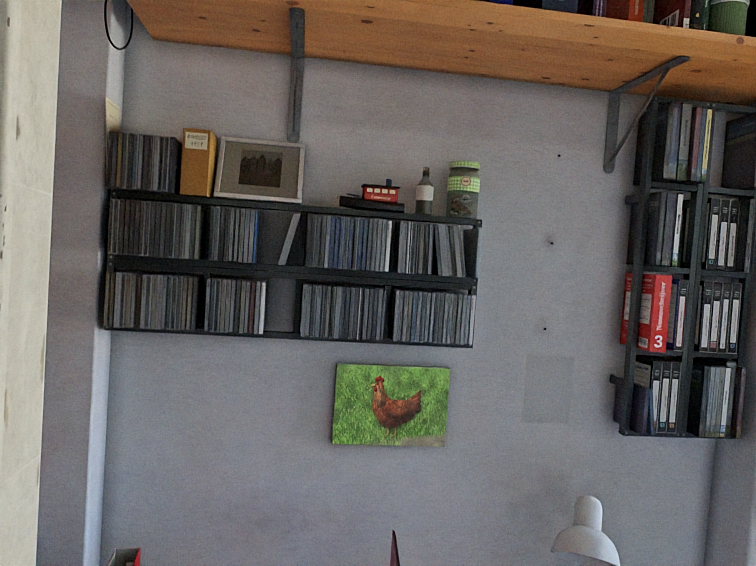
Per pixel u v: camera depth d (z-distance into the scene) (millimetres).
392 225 1429
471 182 1421
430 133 1515
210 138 1328
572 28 1180
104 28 1302
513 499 1596
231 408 1484
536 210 1563
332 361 1512
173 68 1425
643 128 1558
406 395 1523
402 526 1559
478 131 1532
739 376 1519
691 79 1431
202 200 1366
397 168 1509
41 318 219
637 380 1580
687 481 1662
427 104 1511
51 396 1326
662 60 1319
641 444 1638
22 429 208
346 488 1534
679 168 1476
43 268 218
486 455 1580
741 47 1217
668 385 1524
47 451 1331
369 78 1488
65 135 1303
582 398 1608
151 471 1466
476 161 1535
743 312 1557
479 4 1127
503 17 1151
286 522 1517
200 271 1374
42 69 206
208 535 1493
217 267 1381
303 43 1357
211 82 1438
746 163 1535
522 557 1608
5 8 182
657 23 1291
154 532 1475
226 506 1495
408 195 1516
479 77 1525
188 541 1487
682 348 1525
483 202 1543
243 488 1498
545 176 1562
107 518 1458
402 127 1505
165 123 1429
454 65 1448
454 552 1582
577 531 1345
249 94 1451
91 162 1312
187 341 1462
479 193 1540
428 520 1567
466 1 1123
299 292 1408
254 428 1494
